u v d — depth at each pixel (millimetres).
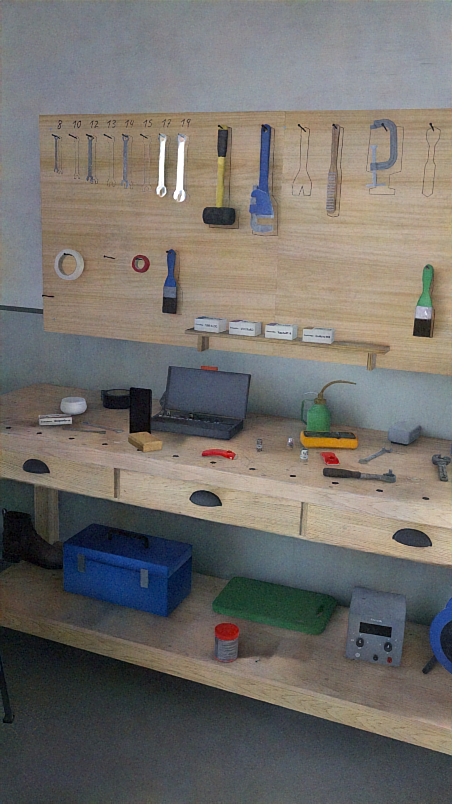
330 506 2023
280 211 2523
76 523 3180
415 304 2418
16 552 2957
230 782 2208
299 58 2427
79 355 2994
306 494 2043
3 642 2867
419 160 2321
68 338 2997
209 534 2939
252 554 2884
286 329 2526
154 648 2429
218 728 2435
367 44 2340
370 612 2355
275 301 2597
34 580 2834
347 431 2554
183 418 2529
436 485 2072
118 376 2945
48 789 2157
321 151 2429
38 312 3026
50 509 3098
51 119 2780
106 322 2874
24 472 2476
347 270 2478
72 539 2746
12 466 2490
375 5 2308
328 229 2474
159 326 2790
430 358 2436
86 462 2303
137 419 2400
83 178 2781
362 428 2596
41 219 2888
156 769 2248
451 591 2611
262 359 2698
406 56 2305
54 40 2746
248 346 2671
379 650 2354
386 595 2463
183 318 2745
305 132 2436
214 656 2386
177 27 2560
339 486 2039
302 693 2261
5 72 2852
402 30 2293
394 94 2341
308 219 2492
